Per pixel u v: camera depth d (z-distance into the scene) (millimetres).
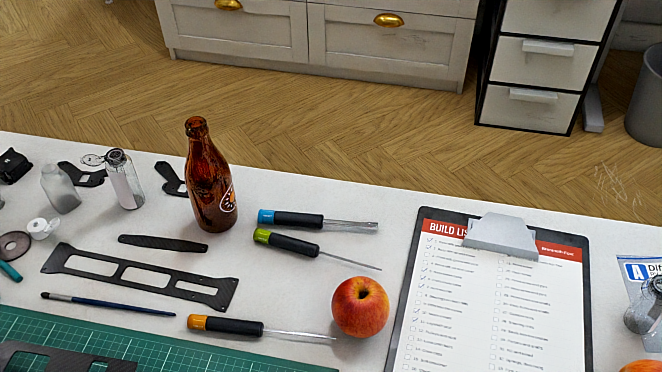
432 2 1915
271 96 2185
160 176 895
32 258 795
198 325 710
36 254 800
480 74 2245
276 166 1943
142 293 757
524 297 742
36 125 2092
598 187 1864
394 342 704
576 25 1723
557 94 1906
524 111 1981
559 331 710
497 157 1959
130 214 845
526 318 723
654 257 778
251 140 2027
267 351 701
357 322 666
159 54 2370
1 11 2600
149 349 701
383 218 835
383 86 2217
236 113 2123
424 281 760
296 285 762
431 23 1970
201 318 712
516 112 1990
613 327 717
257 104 2155
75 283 768
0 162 886
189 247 802
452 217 831
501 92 1945
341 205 852
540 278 761
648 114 1909
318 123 2082
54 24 2526
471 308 733
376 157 1965
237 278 768
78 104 2167
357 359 693
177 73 2285
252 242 809
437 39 2018
